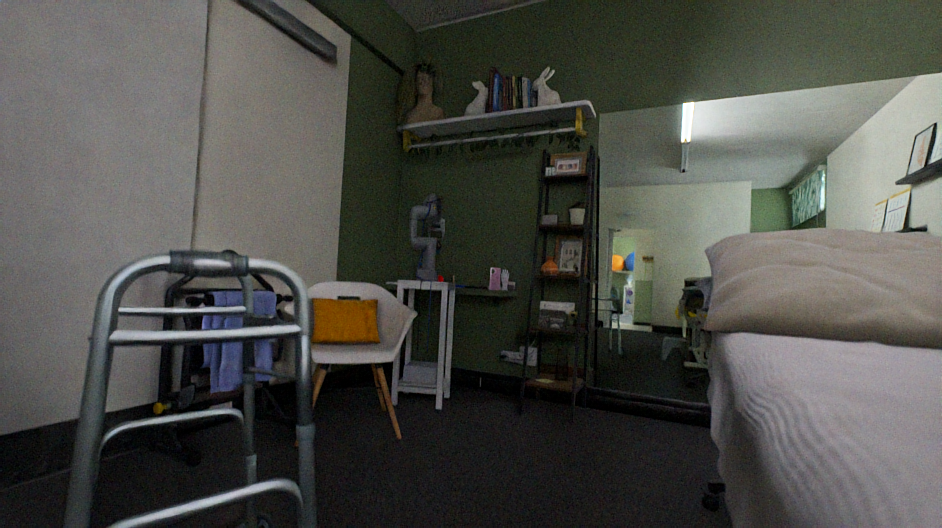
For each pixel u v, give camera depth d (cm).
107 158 168.6
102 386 58.9
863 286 78.7
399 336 228.0
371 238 327.2
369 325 239.5
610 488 170.8
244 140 229.4
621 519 148.2
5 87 142.6
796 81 245.5
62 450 158.8
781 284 84.2
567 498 161.0
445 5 327.0
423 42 357.8
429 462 186.6
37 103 149.8
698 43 268.4
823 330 78.2
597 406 280.2
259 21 235.3
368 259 324.8
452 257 335.4
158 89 184.3
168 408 178.2
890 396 36.7
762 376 46.1
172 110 189.6
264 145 240.5
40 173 151.1
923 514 16.4
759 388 43.5
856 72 234.1
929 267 80.3
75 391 161.8
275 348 251.3
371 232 327.0
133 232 177.5
